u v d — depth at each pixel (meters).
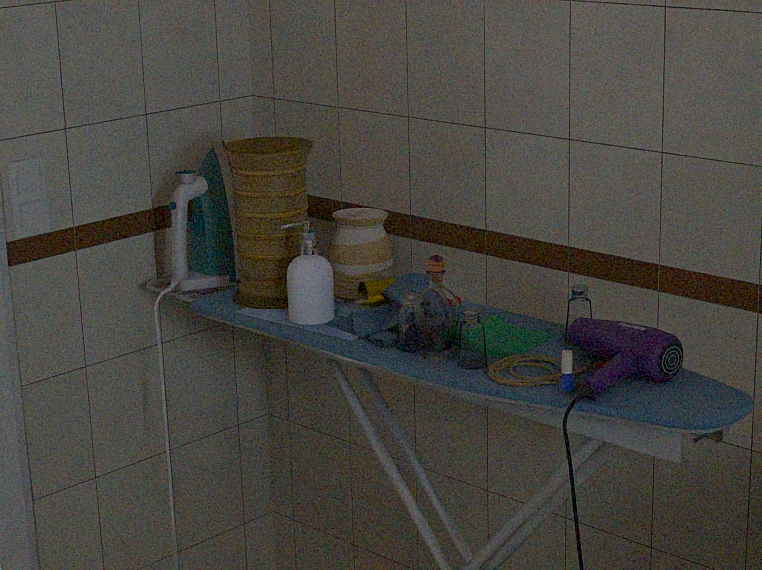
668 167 2.576
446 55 2.875
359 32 3.025
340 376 2.884
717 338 2.582
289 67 3.195
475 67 2.831
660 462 2.729
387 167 3.054
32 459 3.046
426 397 3.123
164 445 3.295
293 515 3.528
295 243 2.875
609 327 2.490
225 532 3.477
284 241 2.860
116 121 3.049
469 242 2.940
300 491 3.489
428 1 2.877
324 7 3.080
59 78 2.932
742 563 2.649
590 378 2.360
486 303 2.945
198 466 3.379
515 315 2.801
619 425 2.372
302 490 3.483
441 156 2.943
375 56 3.009
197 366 3.325
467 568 2.709
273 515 3.582
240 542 3.518
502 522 3.047
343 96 3.099
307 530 3.503
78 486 3.143
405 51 2.948
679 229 2.588
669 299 2.636
